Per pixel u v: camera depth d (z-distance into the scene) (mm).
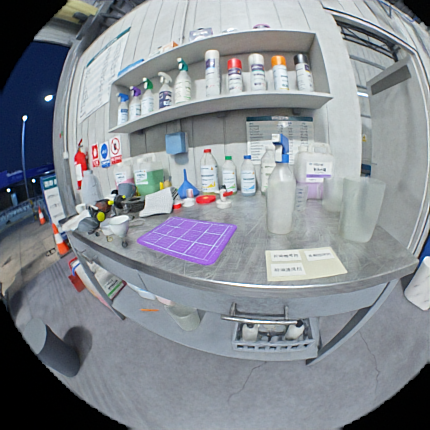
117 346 422
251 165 658
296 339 446
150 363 397
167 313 660
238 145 767
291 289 196
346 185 703
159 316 627
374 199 1437
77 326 384
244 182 678
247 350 441
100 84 786
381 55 1711
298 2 360
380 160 1268
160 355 474
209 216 486
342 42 439
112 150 937
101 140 948
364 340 390
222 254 291
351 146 638
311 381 281
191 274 234
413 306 350
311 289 190
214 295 266
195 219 466
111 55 678
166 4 463
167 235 363
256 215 477
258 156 756
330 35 432
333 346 288
